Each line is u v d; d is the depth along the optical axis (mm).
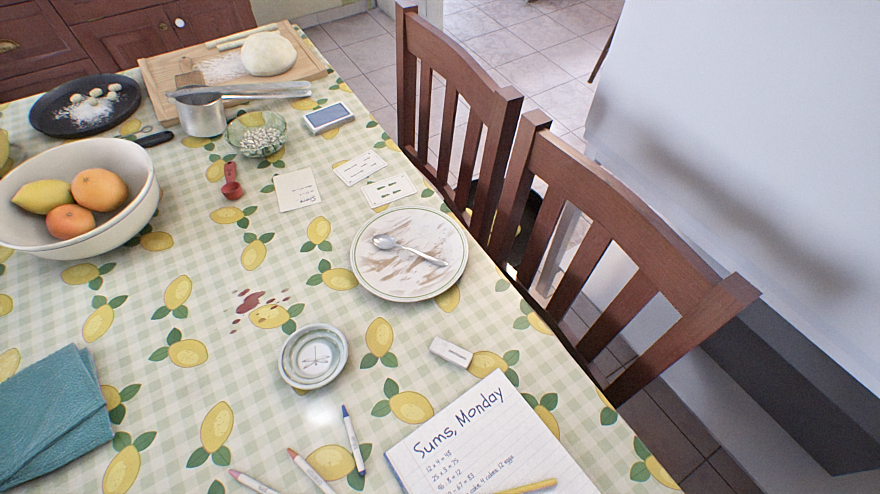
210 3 1916
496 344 623
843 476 995
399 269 690
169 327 636
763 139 606
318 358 600
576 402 574
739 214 687
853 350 630
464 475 516
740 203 677
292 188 804
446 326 639
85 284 679
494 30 2643
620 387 720
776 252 661
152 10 1821
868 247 552
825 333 655
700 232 774
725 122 643
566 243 1225
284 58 971
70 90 980
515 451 532
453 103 885
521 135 689
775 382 1016
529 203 1661
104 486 513
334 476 521
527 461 525
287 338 602
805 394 960
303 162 847
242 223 754
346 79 2326
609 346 1423
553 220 732
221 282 683
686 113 691
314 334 618
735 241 714
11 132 896
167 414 563
